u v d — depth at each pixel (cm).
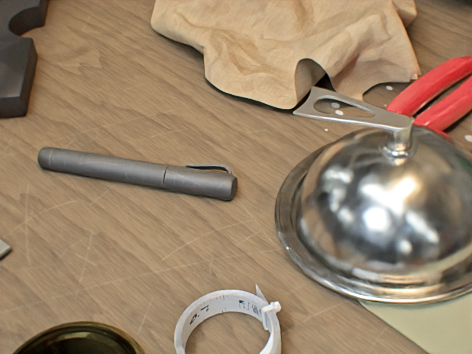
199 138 62.3
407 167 50.4
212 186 56.9
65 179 60.2
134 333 50.6
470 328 48.9
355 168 51.4
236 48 67.2
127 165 58.5
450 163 51.1
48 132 63.9
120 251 55.2
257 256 54.1
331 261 51.9
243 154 60.7
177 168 57.9
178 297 52.2
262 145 61.3
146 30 72.3
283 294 51.8
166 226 56.4
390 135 50.5
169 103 65.3
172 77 67.5
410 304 49.6
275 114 63.5
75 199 58.8
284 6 69.4
